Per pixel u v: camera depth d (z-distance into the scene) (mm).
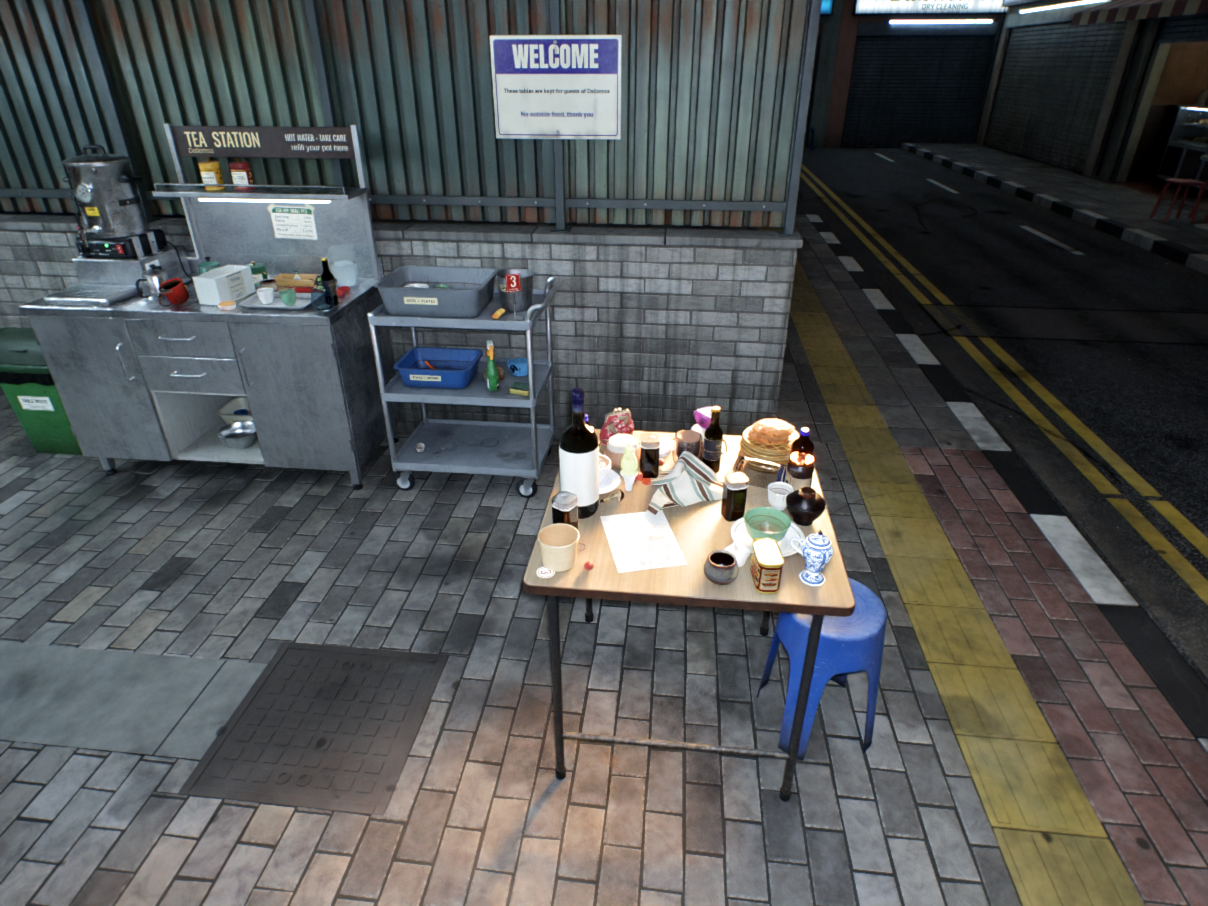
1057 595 2731
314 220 3349
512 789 2007
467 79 3151
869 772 2056
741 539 1761
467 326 2938
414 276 3272
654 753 2112
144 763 2083
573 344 3569
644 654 2463
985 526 3138
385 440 3860
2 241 3648
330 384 3096
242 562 2922
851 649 1908
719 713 2243
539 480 3490
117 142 3398
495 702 2280
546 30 3028
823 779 2033
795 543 1743
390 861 1829
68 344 3147
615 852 1847
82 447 3409
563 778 2033
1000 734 2171
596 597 1622
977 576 2831
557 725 1930
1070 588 2767
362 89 3239
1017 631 2560
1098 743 2138
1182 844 1863
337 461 3283
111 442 3376
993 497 3351
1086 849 1854
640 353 3555
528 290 3061
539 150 3279
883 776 2043
